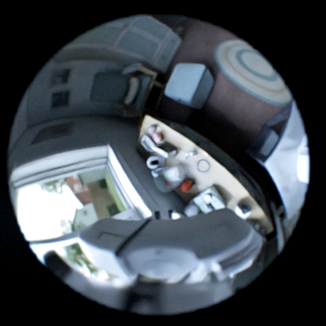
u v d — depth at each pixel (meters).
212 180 0.372
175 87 0.637
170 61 0.831
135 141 0.938
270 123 0.245
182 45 0.530
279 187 0.109
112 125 1.096
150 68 0.903
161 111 1.288
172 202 0.506
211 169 0.369
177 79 0.587
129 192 0.514
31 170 0.190
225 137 0.750
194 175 0.441
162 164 0.566
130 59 0.629
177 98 0.753
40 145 0.320
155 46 0.495
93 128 0.860
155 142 0.603
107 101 1.031
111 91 0.932
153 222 0.099
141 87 0.862
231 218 0.066
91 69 0.584
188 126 1.040
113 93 0.969
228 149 0.753
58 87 0.390
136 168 0.626
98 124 0.988
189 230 0.072
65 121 0.769
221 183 0.341
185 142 0.442
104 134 0.835
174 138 0.485
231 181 0.304
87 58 0.349
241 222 0.052
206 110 0.817
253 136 0.514
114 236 0.071
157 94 1.251
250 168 0.595
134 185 0.494
